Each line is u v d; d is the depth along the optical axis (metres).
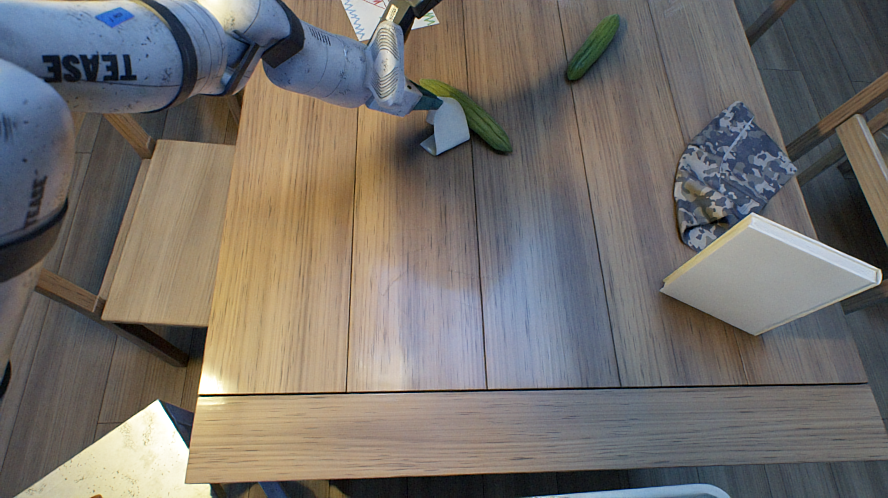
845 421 0.715
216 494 0.664
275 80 0.533
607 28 0.924
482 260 0.761
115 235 1.508
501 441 0.662
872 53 2.121
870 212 1.796
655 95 0.922
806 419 0.711
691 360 0.729
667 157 0.869
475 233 0.778
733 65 0.970
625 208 0.821
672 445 0.680
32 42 0.271
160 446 0.680
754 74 0.966
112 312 0.967
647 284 0.770
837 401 0.725
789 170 0.879
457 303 0.731
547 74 0.918
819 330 0.766
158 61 0.329
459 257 0.760
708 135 0.884
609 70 0.936
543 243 0.782
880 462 1.450
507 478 1.343
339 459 0.636
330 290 0.721
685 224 0.796
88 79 0.300
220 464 0.621
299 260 0.735
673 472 1.388
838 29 2.161
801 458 0.689
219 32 0.395
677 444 0.681
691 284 0.717
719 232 0.816
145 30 0.322
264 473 0.622
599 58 0.945
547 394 0.691
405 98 0.655
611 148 0.866
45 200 0.213
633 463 0.666
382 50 0.567
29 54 0.271
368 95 0.602
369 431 0.652
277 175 0.786
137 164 1.607
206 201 1.075
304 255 0.738
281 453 0.632
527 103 0.887
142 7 0.333
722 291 0.699
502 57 0.924
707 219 0.818
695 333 0.746
